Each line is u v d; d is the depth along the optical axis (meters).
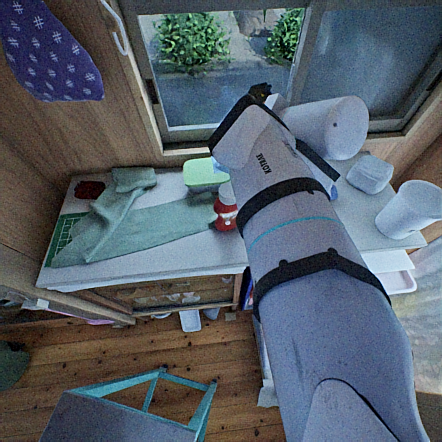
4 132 0.657
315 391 0.125
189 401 1.292
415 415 0.120
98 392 0.646
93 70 0.486
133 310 1.267
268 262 0.190
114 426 0.508
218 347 1.431
